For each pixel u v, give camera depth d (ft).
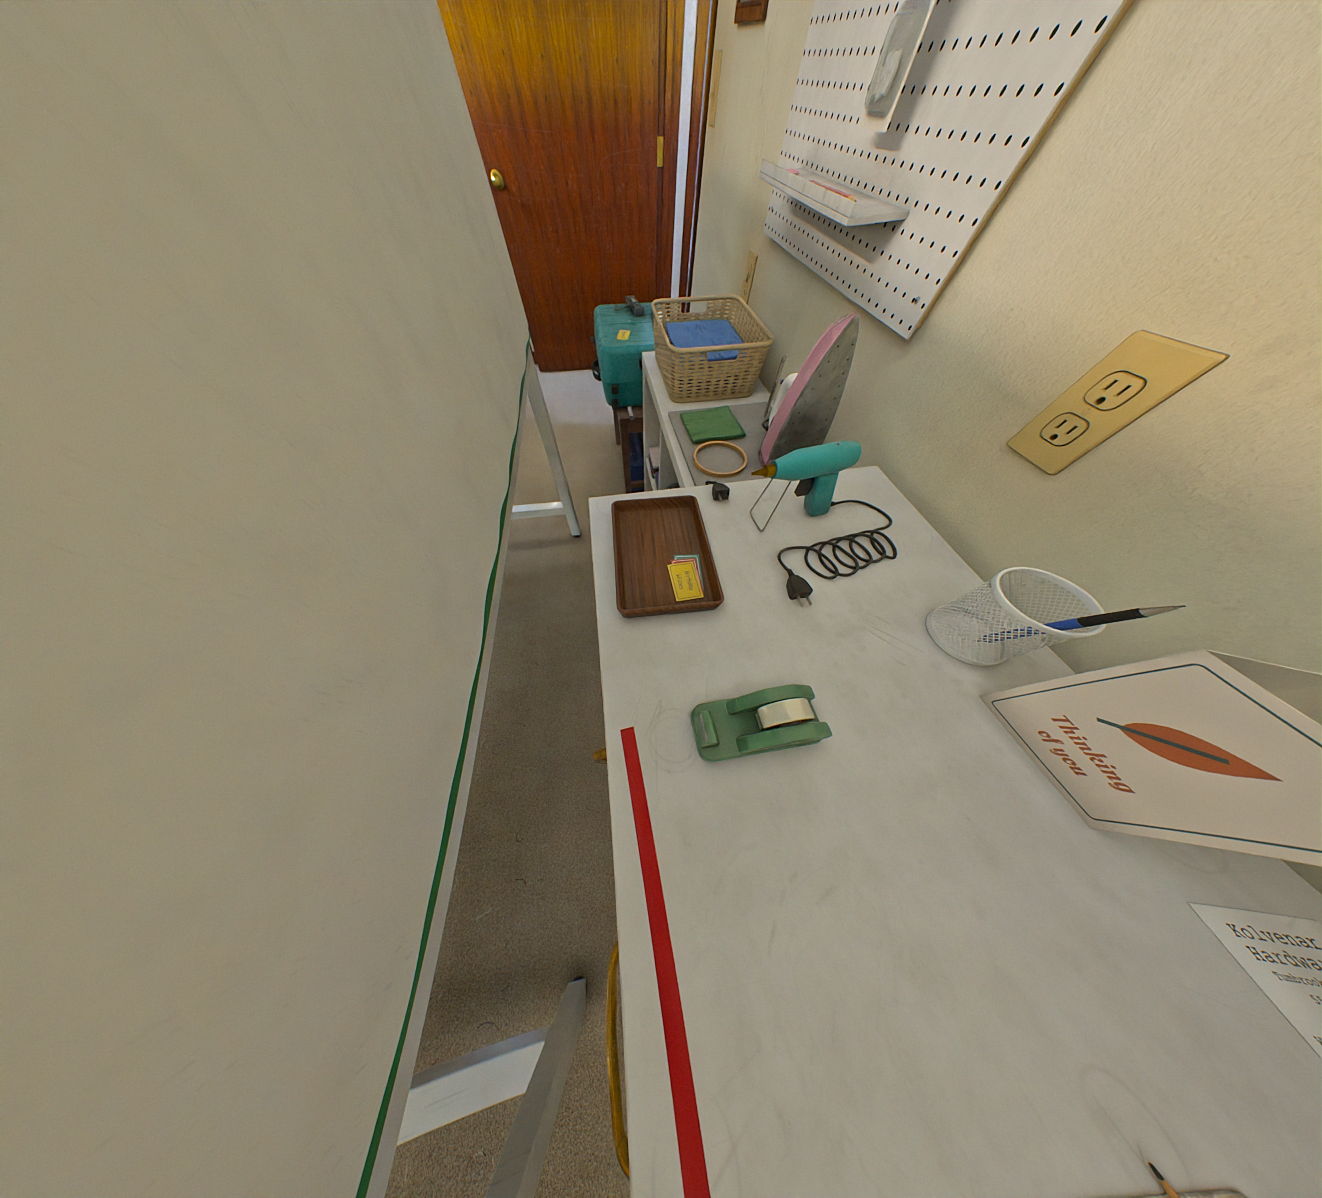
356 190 1.012
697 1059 0.805
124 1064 0.462
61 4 0.553
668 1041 0.816
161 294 0.552
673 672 1.289
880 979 0.875
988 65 1.447
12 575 0.406
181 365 0.552
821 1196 0.740
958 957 0.903
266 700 0.591
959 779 1.111
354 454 0.839
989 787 1.102
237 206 0.687
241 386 0.621
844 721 1.198
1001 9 1.419
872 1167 0.757
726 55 3.572
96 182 0.527
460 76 5.560
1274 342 0.989
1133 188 1.171
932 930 0.924
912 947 0.906
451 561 1.221
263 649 0.597
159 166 0.598
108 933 0.444
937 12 1.623
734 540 1.684
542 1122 1.769
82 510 0.450
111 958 0.446
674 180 6.695
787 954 0.888
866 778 1.102
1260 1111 0.838
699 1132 0.763
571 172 6.330
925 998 0.865
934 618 1.430
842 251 2.150
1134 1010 0.885
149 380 0.517
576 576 5.107
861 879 0.969
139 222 0.554
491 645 1.571
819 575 1.552
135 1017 0.465
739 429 2.696
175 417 0.533
